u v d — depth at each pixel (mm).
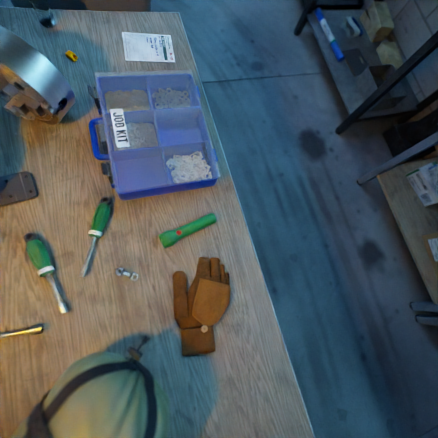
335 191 1828
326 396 1446
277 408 642
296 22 2199
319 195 1789
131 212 691
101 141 725
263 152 1783
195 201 738
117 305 625
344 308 1608
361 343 1572
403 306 1702
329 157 1896
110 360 489
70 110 729
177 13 907
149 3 978
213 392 620
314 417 1404
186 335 628
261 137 1812
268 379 655
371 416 1471
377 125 2088
